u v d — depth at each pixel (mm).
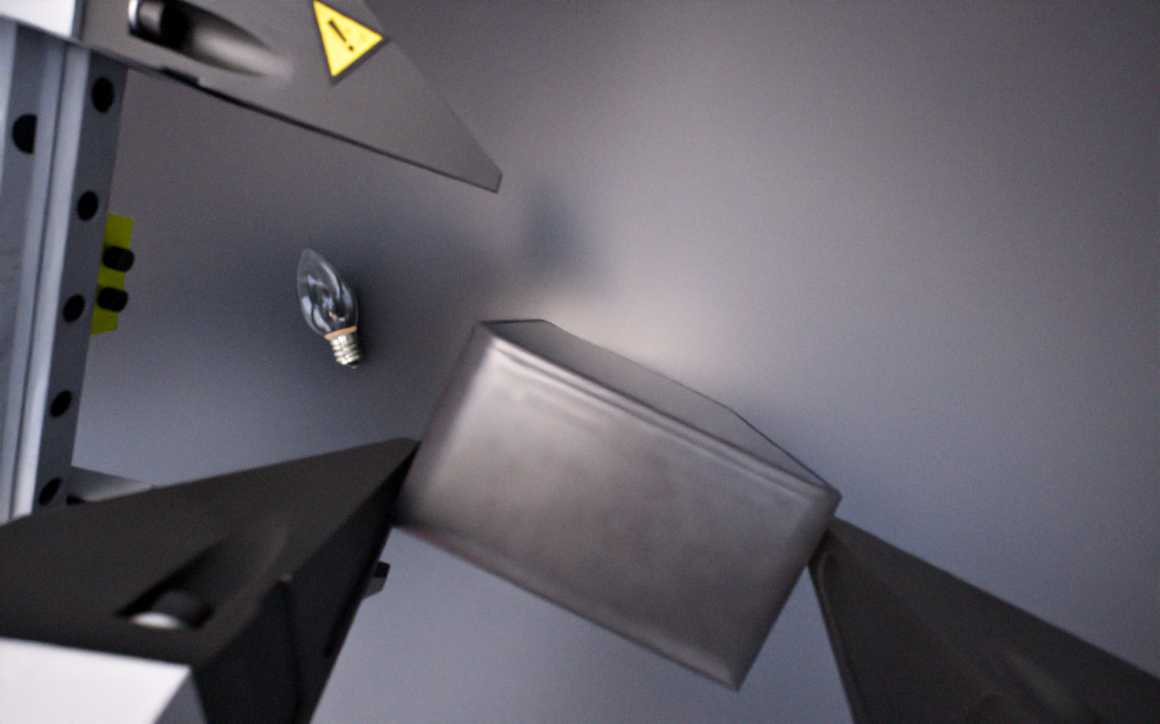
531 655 217
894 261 202
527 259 225
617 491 82
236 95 86
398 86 96
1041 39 197
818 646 200
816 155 208
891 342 200
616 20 224
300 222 244
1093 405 189
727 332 210
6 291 94
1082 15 195
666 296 215
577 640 214
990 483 193
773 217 210
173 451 249
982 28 200
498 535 84
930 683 69
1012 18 199
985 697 61
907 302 200
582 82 225
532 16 230
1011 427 192
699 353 212
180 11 84
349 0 89
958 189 199
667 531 82
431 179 234
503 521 83
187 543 59
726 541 82
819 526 82
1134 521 185
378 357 234
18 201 92
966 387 195
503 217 228
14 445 103
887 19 206
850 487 200
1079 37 195
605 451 82
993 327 195
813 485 81
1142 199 189
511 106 230
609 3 225
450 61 235
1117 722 58
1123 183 190
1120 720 58
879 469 199
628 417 81
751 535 81
